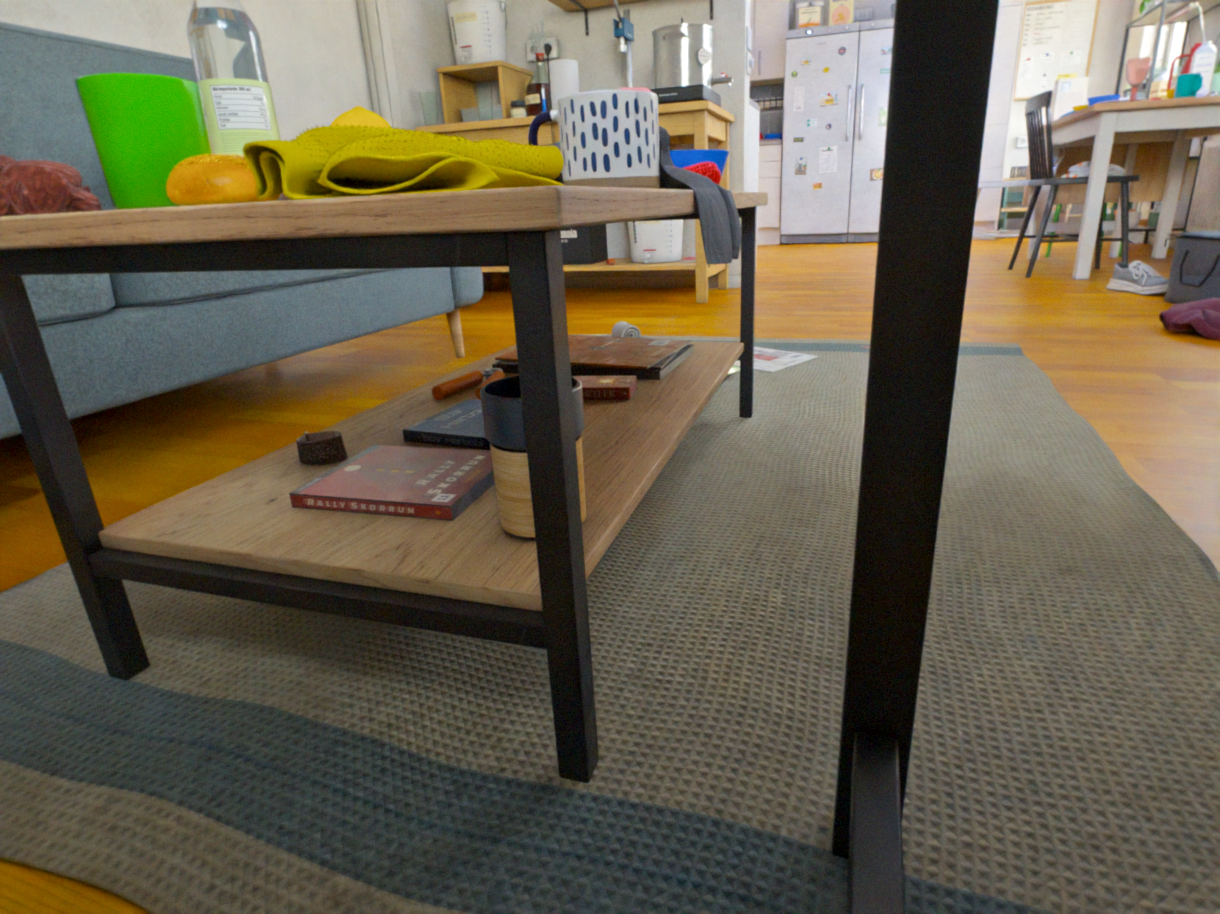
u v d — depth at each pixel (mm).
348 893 426
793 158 5966
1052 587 723
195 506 652
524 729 560
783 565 792
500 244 386
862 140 5751
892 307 321
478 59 3063
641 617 705
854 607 378
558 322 399
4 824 485
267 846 460
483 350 2107
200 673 646
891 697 389
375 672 637
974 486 981
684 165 1067
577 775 504
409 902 419
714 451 1162
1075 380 1508
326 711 589
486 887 427
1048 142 3071
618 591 754
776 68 6050
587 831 465
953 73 283
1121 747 515
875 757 382
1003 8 5196
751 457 1128
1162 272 3257
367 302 1541
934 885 418
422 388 1055
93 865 451
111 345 1018
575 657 467
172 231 426
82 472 589
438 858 448
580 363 1080
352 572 527
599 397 949
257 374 1915
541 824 472
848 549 822
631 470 694
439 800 495
